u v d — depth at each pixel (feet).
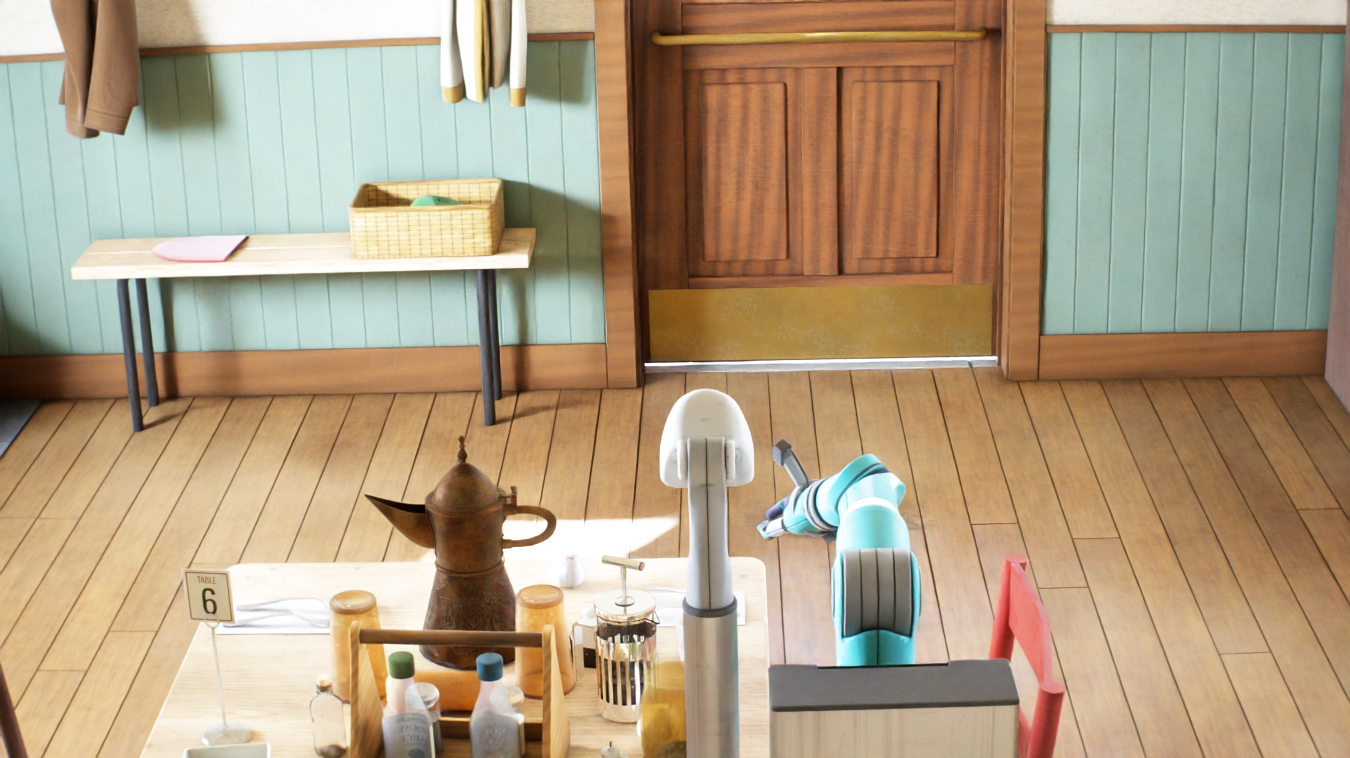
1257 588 15.589
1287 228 19.064
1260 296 19.281
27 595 15.939
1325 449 17.916
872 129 19.302
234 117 18.820
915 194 19.498
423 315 19.420
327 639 9.774
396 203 18.951
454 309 19.399
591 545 16.588
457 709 9.106
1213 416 18.653
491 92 18.732
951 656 14.802
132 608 15.725
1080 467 17.719
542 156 18.921
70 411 19.434
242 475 17.973
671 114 19.254
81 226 19.163
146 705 14.375
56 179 19.017
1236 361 19.457
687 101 19.260
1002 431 18.467
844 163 19.436
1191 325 19.381
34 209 19.112
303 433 18.801
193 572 8.715
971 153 19.345
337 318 19.437
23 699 14.454
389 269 18.335
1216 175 18.912
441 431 18.771
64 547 16.719
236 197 19.064
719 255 19.709
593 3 18.469
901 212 19.556
